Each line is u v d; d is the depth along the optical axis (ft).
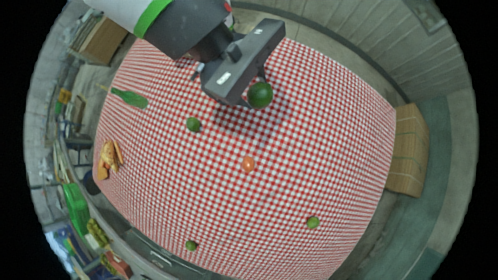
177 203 1.468
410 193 2.070
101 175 1.295
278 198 1.485
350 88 1.585
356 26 2.843
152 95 1.559
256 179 1.499
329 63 1.606
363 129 1.546
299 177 1.502
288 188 1.493
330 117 1.551
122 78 1.586
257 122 1.540
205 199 1.478
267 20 0.383
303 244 1.435
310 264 1.399
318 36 4.247
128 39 4.302
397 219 3.007
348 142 1.532
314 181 1.499
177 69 1.584
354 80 1.596
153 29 0.223
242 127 1.535
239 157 1.514
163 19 0.207
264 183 1.496
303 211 1.473
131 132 1.522
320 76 1.588
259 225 1.460
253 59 0.375
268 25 0.376
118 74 1.595
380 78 4.184
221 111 1.545
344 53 4.213
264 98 0.757
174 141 1.520
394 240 2.391
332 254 1.409
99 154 1.487
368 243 3.622
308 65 1.596
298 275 1.380
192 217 1.458
